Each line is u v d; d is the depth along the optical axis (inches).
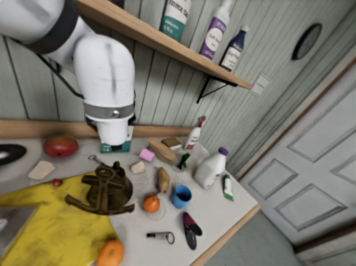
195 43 23.63
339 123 47.10
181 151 31.21
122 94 6.72
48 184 14.89
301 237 55.49
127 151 24.09
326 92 49.47
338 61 45.01
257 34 29.64
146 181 20.10
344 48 43.95
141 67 21.54
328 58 46.93
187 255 13.75
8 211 11.37
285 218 60.45
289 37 36.10
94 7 8.88
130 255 12.19
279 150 62.13
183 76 26.68
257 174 70.63
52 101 18.39
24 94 16.52
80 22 6.63
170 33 14.56
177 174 23.86
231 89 37.46
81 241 11.82
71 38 6.68
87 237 12.19
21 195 13.16
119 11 9.60
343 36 44.13
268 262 47.69
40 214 12.43
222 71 18.56
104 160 20.75
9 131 17.52
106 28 16.56
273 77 45.25
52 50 4.78
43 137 20.04
